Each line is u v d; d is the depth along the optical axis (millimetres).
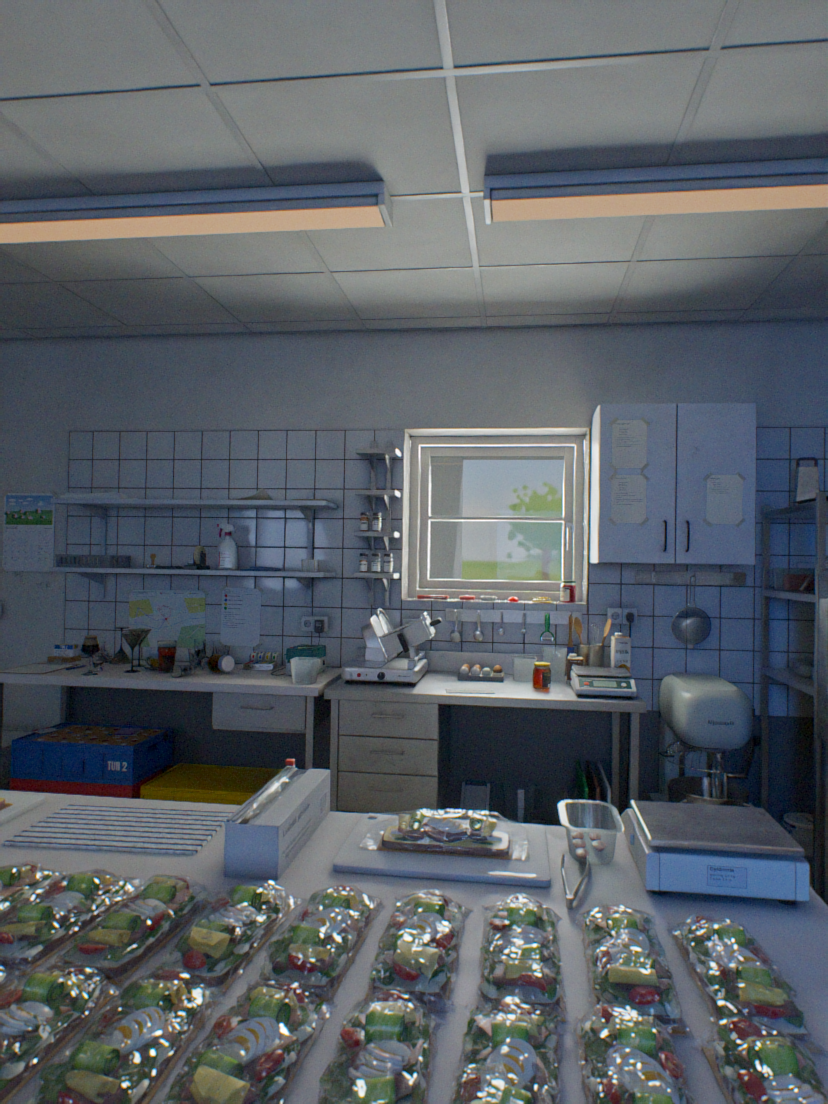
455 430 3785
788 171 2147
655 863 1176
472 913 1114
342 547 3818
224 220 2434
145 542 3962
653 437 3297
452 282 3144
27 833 1391
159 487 3958
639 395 3634
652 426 3298
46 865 1260
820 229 2588
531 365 3707
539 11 1595
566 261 2905
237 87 1865
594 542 3451
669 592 3595
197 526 3924
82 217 2448
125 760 3431
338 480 3826
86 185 2378
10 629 4060
